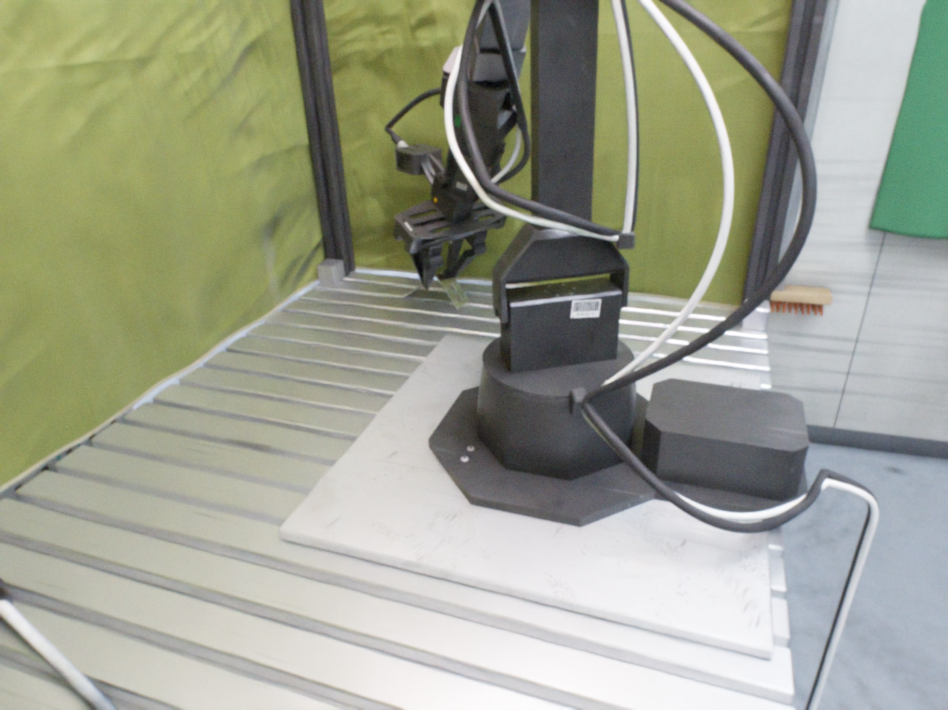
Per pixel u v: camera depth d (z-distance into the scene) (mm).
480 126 673
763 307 773
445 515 500
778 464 477
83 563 496
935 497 1769
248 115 781
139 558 485
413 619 429
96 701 374
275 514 522
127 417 655
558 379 511
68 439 608
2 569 479
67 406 601
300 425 635
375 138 904
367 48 851
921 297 1731
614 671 391
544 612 431
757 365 708
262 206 825
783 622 418
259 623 430
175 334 713
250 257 812
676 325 424
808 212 362
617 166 810
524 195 865
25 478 806
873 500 498
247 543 495
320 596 448
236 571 470
